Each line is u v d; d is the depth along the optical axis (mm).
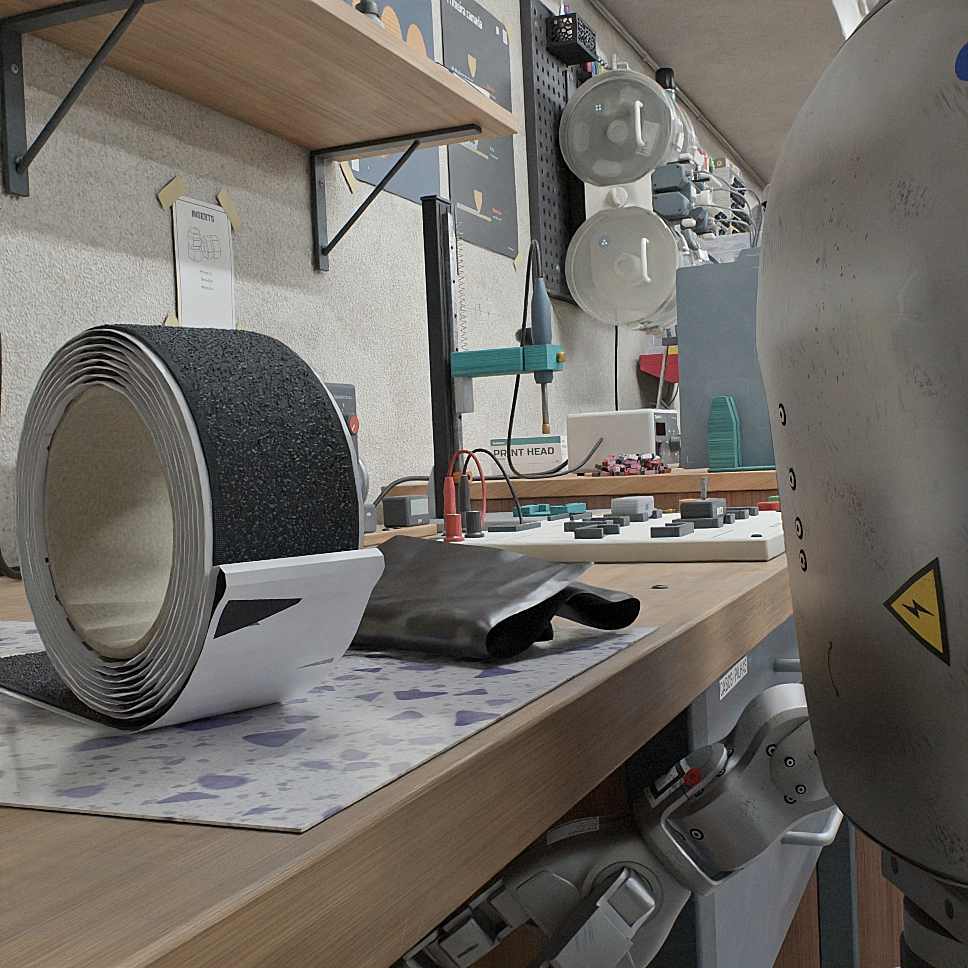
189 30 1103
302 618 350
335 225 1604
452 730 344
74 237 1143
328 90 1299
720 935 727
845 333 376
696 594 654
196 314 1309
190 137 1316
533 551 888
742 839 594
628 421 1678
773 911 892
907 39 362
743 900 793
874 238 361
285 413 354
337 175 1614
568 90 2440
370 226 1695
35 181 1098
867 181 366
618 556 863
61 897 224
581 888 615
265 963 226
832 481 404
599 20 2756
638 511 1091
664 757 676
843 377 384
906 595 367
